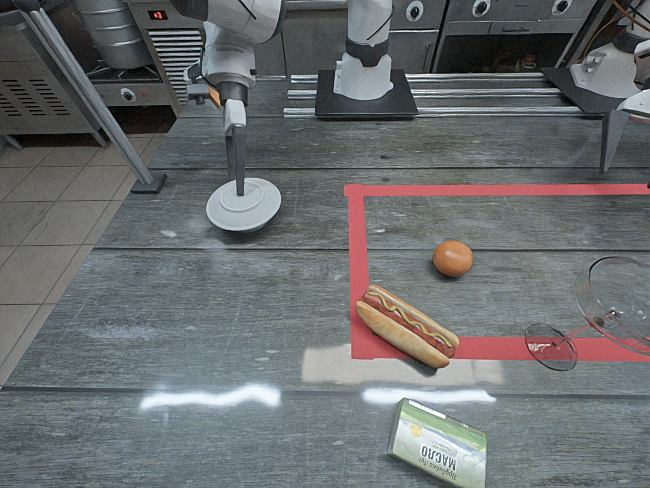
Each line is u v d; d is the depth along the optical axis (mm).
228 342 426
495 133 759
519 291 471
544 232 548
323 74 942
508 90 871
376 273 496
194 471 333
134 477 331
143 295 476
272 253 526
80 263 1382
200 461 339
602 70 808
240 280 492
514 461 335
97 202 1644
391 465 334
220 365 406
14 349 1130
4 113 1740
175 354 416
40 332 440
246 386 389
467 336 426
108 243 546
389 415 365
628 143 723
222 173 672
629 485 320
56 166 1860
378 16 685
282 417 366
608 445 343
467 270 462
